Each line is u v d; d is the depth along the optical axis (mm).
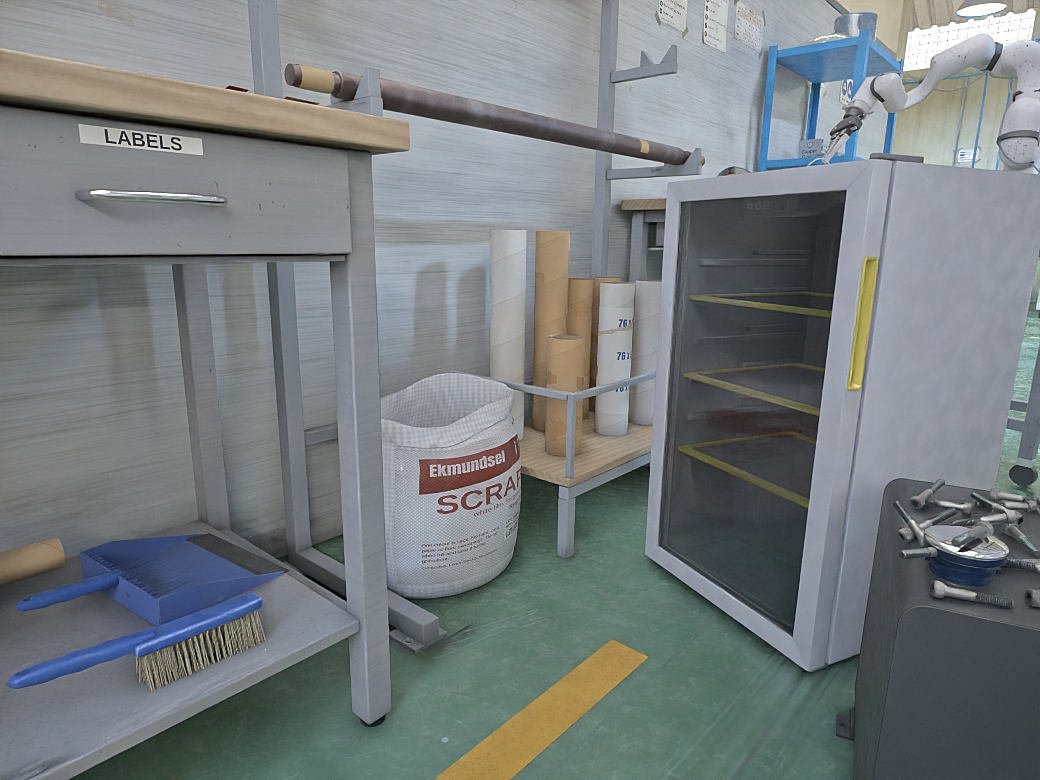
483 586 1440
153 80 613
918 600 658
